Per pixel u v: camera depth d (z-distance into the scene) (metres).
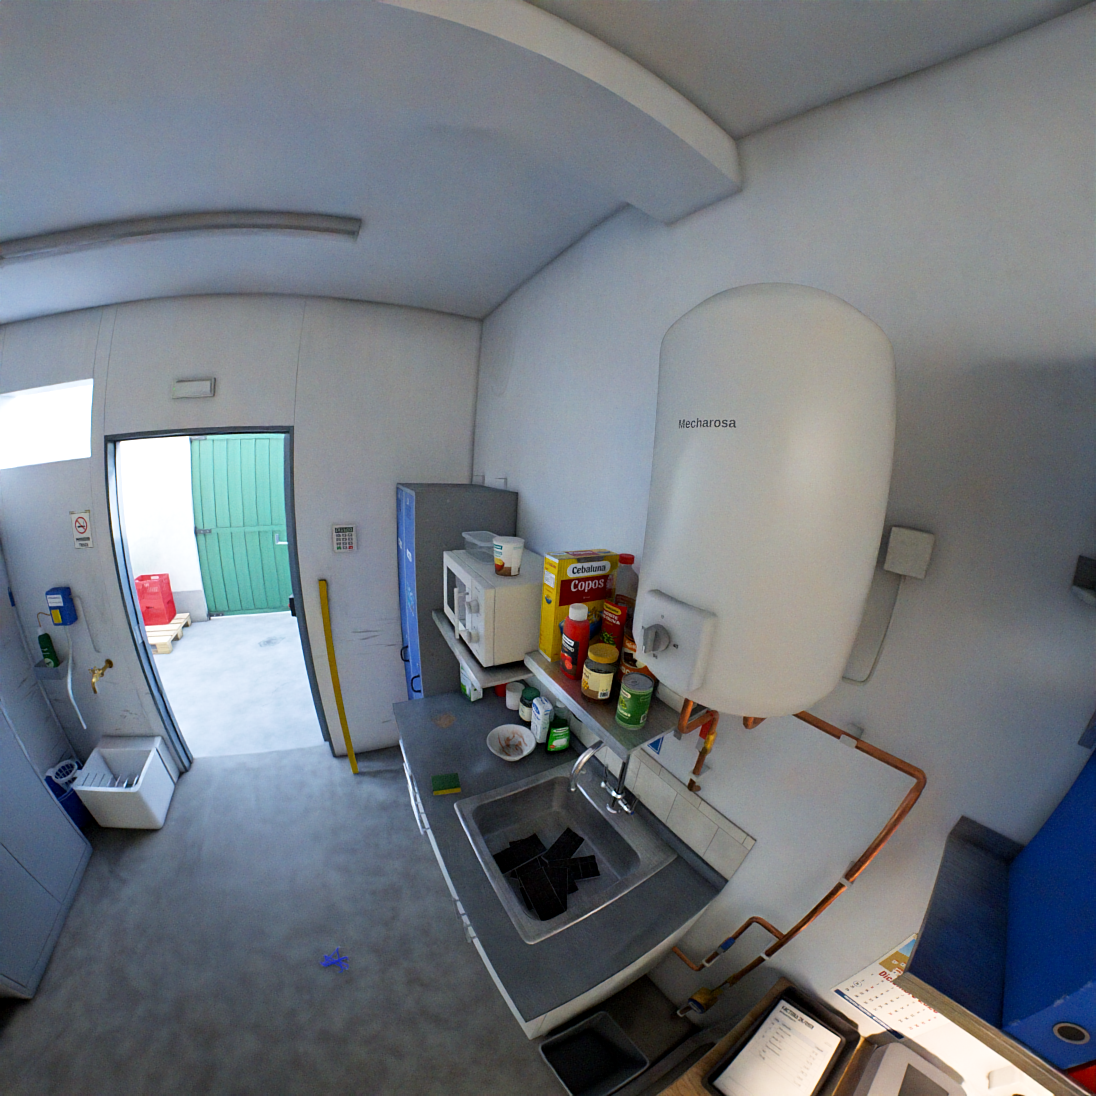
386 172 0.668
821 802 0.495
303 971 0.652
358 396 1.656
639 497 0.935
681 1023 0.601
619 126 0.416
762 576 0.340
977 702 0.288
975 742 0.277
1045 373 0.179
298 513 1.626
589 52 0.284
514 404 1.556
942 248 0.254
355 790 1.732
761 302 0.295
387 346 1.664
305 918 0.898
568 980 0.445
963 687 0.313
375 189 0.735
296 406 1.506
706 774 0.729
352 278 1.288
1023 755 0.200
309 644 1.775
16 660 0.634
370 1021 0.540
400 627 2.046
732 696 0.371
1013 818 0.180
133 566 2.679
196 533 3.100
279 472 3.542
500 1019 0.654
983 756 0.259
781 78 0.267
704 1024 0.553
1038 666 0.210
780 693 0.350
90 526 0.990
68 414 3.077
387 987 0.706
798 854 0.509
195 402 1.222
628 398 0.940
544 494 1.365
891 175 0.266
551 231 1.020
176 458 2.807
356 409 1.668
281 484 3.583
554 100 0.362
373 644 1.977
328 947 0.803
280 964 0.639
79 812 0.655
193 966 0.433
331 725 1.914
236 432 1.424
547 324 1.278
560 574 0.880
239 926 0.717
